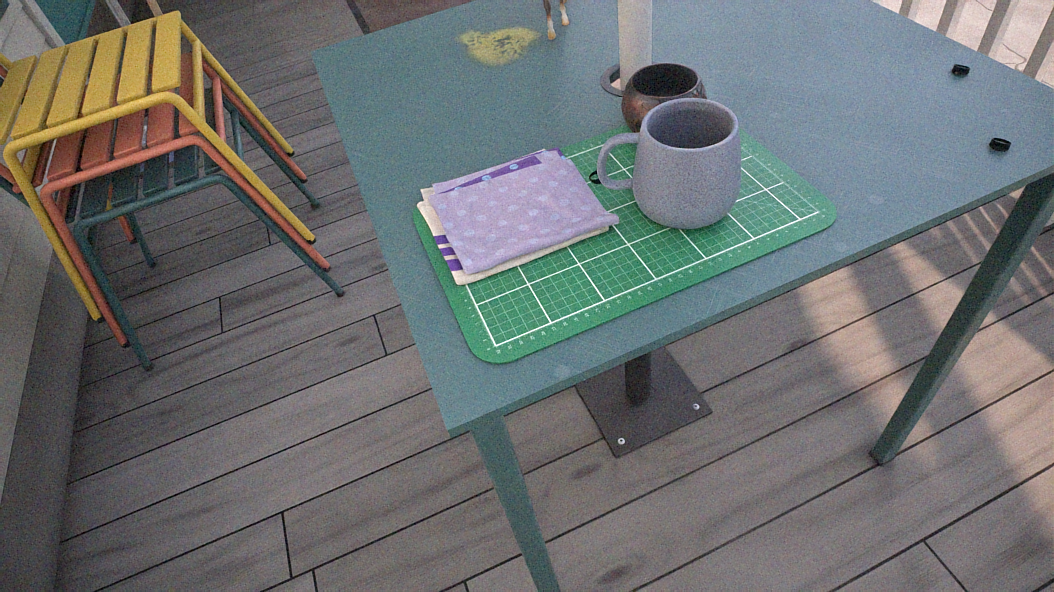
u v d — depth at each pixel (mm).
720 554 1055
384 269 1640
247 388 1431
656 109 542
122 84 1148
